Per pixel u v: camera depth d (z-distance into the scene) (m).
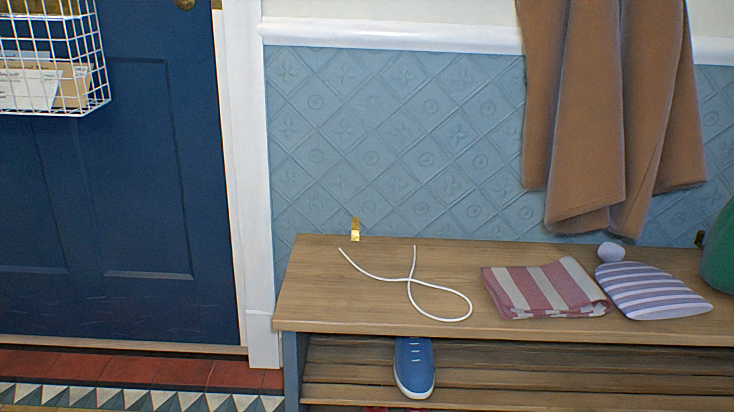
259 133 1.232
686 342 1.030
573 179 0.866
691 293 1.114
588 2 0.856
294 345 1.073
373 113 1.228
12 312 1.577
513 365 1.271
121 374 1.493
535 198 1.316
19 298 1.553
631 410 1.152
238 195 1.313
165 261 1.500
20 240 1.478
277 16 1.135
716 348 1.346
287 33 1.131
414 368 1.165
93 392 1.428
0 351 1.554
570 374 1.245
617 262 1.224
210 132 1.318
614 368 1.271
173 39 1.220
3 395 1.402
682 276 1.216
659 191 0.972
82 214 1.425
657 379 1.238
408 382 1.149
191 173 1.367
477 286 1.151
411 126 1.240
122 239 1.470
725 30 1.133
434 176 1.295
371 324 1.023
